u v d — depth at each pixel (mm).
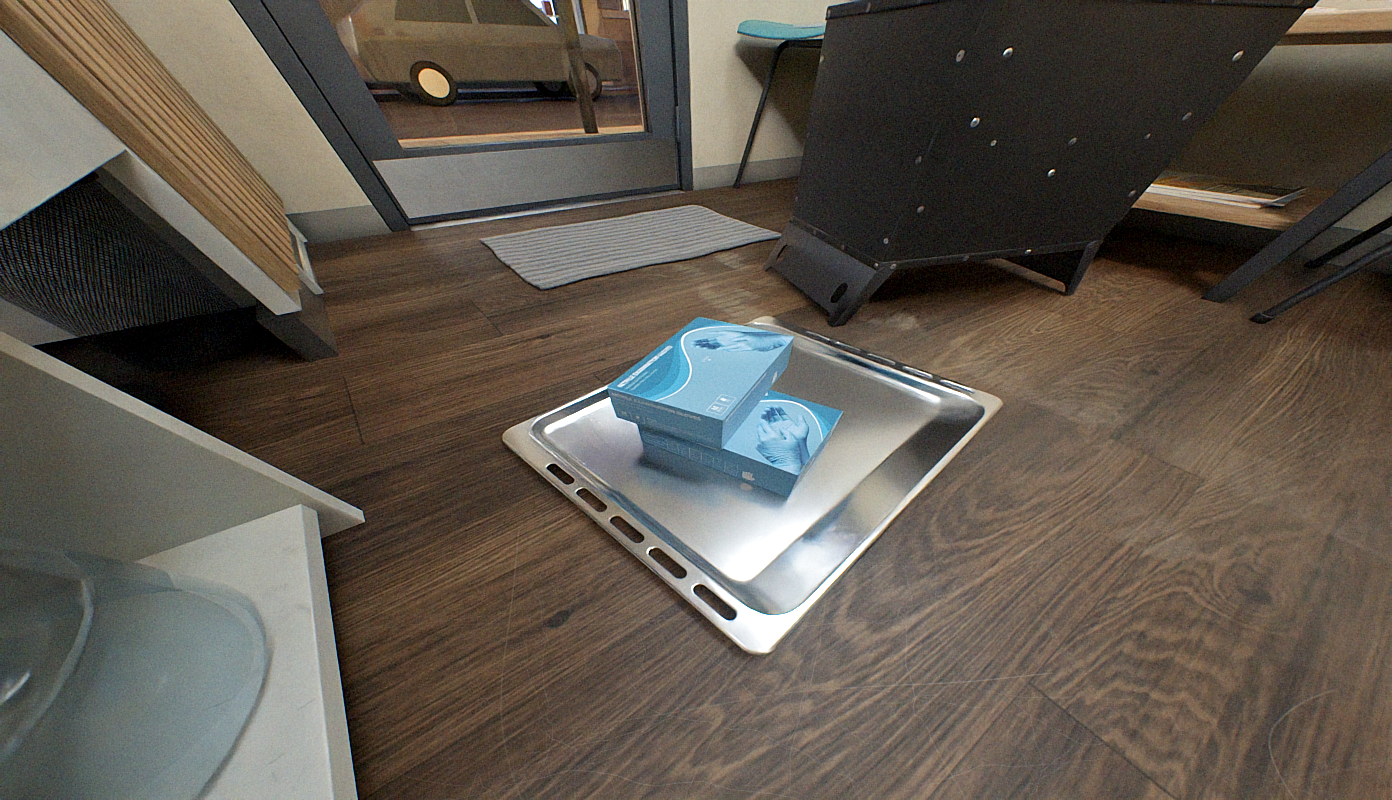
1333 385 537
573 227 1041
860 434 463
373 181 944
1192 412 495
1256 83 822
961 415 475
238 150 775
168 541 287
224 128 775
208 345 557
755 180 1492
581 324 663
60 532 247
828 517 375
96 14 502
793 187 1431
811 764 244
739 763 244
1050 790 235
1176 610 314
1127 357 589
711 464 417
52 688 226
